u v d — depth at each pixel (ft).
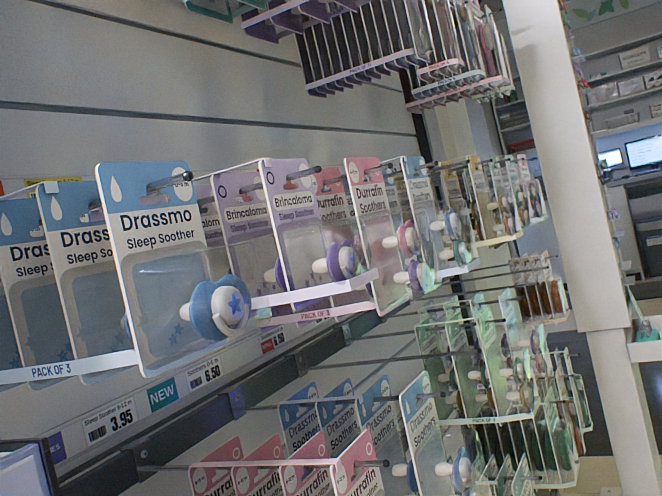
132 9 2.357
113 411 1.900
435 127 5.211
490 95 4.429
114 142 2.142
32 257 1.179
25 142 1.831
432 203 2.437
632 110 18.520
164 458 1.909
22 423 1.653
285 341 2.794
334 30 2.835
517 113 19.805
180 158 2.430
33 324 1.153
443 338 4.677
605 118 19.381
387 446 2.010
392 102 4.719
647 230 17.681
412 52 2.698
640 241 19.326
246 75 2.974
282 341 2.773
